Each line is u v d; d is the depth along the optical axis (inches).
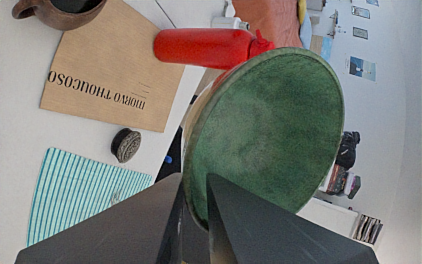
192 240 26.70
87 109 10.83
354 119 86.54
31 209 8.07
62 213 10.33
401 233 46.37
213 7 19.17
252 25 56.80
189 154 2.79
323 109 4.68
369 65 90.62
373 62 89.90
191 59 12.71
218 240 1.99
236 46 10.53
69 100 9.53
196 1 16.60
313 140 5.30
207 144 5.53
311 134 5.32
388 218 62.40
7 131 6.39
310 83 4.35
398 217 54.00
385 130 76.92
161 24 14.16
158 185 2.99
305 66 3.76
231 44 10.60
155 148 18.11
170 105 18.04
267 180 5.90
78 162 11.14
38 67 7.32
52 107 8.62
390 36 88.23
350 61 96.67
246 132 5.98
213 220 2.60
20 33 5.70
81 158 11.31
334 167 71.55
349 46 99.71
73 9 7.60
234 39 10.53
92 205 12.77
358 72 92.63
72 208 11.10
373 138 78.99
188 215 28.49
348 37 101.74
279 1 55.46
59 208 10.09
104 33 10.17
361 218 54.07
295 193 5.24
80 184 11.54
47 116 8.59
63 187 10.28
